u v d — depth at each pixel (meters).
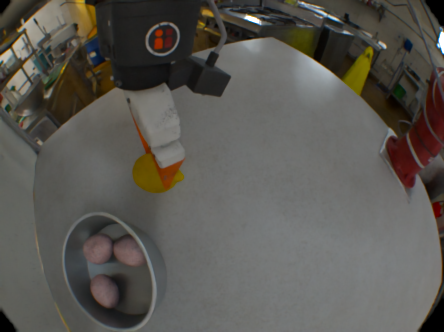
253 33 0.855
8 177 0.187
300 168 0.325
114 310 0.182
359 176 0.308
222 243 0.263
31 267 0.148
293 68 0.518
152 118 0.130
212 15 1.035
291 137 0.363
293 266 0.235
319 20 0.897
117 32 0.061
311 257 0.239
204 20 1.300
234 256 0.252
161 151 0.152
